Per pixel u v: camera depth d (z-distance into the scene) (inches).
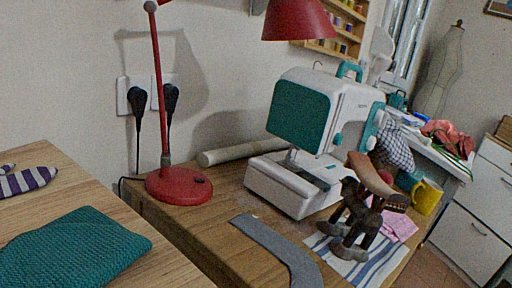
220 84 24.83
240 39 21.87
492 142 31.78
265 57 24.41
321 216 21.75
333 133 16.35
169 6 17.53
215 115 27.31
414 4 24.62
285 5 11.15
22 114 19.37
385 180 25.42
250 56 23.69
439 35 34.43
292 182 19.63
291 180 19.79
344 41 26.32
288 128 18.38
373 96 16.21
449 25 30.54
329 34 10.97
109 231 11.30
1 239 12.74
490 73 27.57
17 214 13.96
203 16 19.03
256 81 26.29
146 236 12.35
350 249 17.60
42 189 15.42
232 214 21.89
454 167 22.88
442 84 37.00
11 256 10.80
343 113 15.66
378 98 16.81
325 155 23.82
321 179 20.20
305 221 21.25
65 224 11.67
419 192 22.13
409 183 25.12
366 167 15.62
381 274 16.92
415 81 45.53
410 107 53.78
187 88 23.75
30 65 17.15
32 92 18.57
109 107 22.05
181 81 22.99
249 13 19.88
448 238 53.10
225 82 24.89
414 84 46.27
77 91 19.98
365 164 15.77
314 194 19.04
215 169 27.06
